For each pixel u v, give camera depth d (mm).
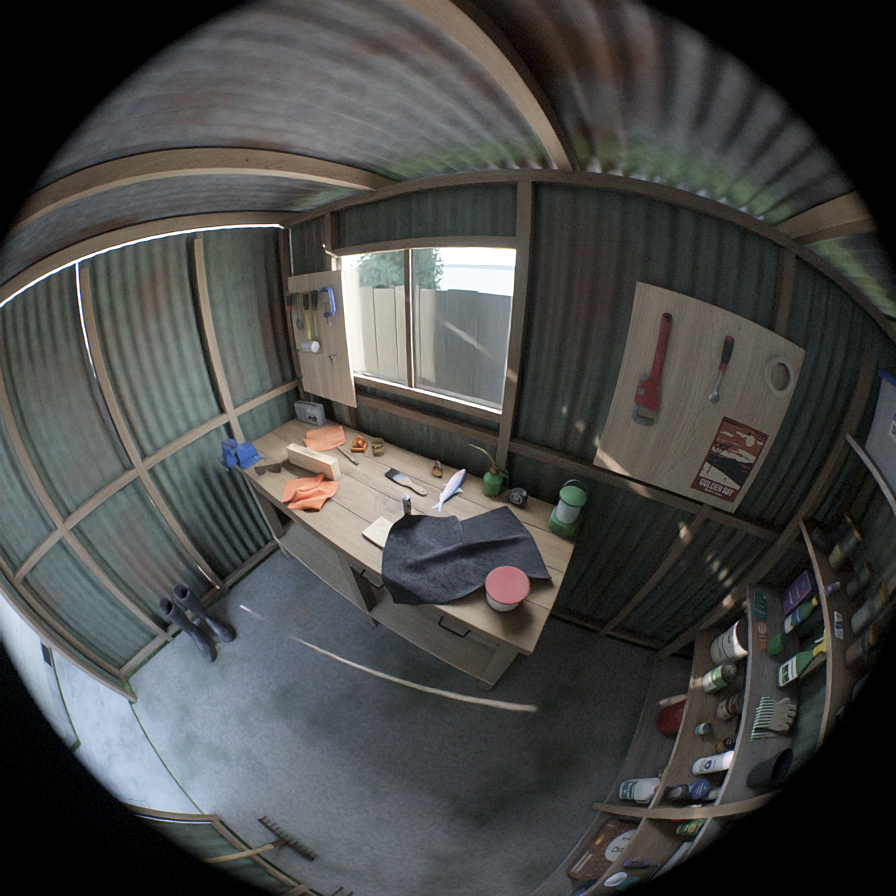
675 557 936
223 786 428
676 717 663
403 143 604
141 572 987
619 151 441
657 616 1168
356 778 725
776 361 444
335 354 1398
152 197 417
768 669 345
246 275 1205
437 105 388
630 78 147
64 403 518
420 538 994
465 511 1124
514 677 1238
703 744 390
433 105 386
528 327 944
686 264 561
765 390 520
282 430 1604
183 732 611
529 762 812
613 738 830
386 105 372
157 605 1068
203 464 1321
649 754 623
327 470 1238
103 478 773
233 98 186
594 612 1401
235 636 1280
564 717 1003
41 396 382
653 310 647
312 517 1070
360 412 1611
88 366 606
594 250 698
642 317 674
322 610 1548
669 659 1061
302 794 572
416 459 1396
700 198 402
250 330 1354
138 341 814
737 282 486
